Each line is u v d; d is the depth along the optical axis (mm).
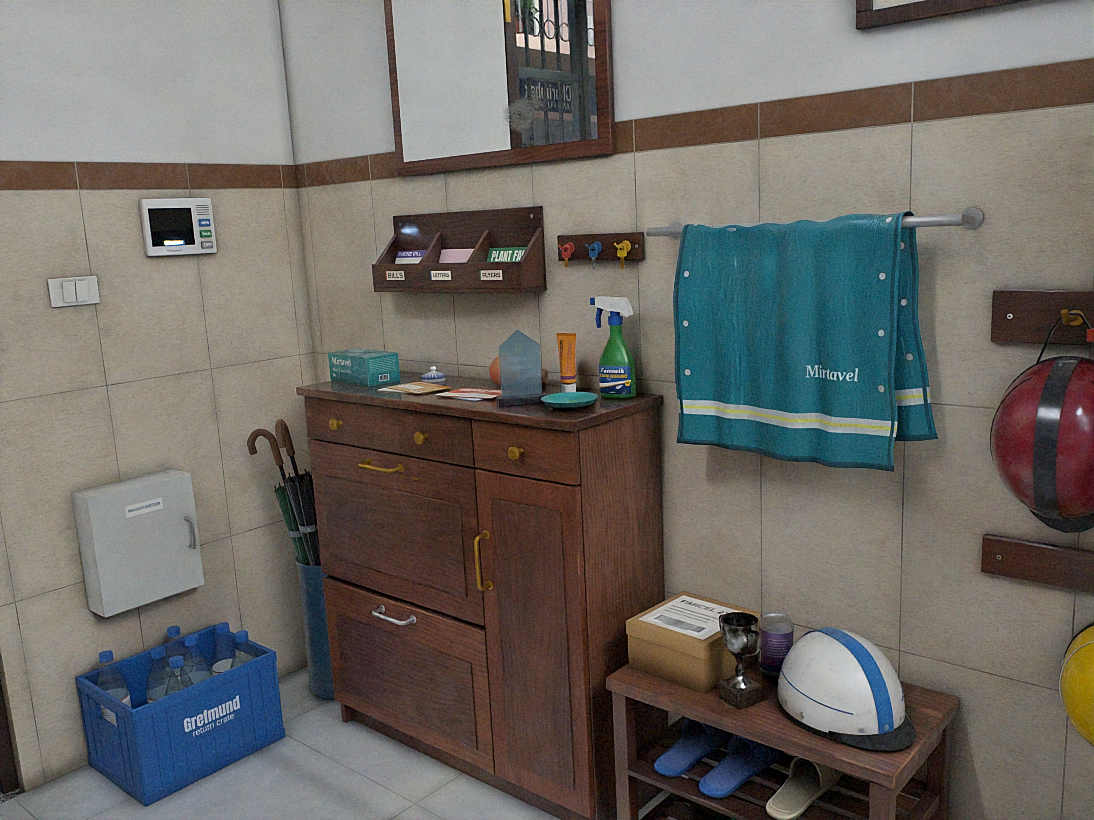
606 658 2074
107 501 2429
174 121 2575
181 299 2633
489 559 2149
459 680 2292
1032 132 1559
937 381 1732
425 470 2240
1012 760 1767
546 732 2123
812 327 1760
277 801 2340
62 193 2371
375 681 2524
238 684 2512
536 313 2338
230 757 2511
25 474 2365
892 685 1689
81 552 2476
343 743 2591
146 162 2524
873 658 1700
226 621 2830
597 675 2055
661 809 2097
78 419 2451
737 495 2054
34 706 2432
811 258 1733
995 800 1802
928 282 1711
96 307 2460
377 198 2647
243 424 2814
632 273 2130
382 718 2541
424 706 2402
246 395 2813
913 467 1790
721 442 1946
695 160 1975
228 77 2682
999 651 1746
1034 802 1754
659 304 2097
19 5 2263
